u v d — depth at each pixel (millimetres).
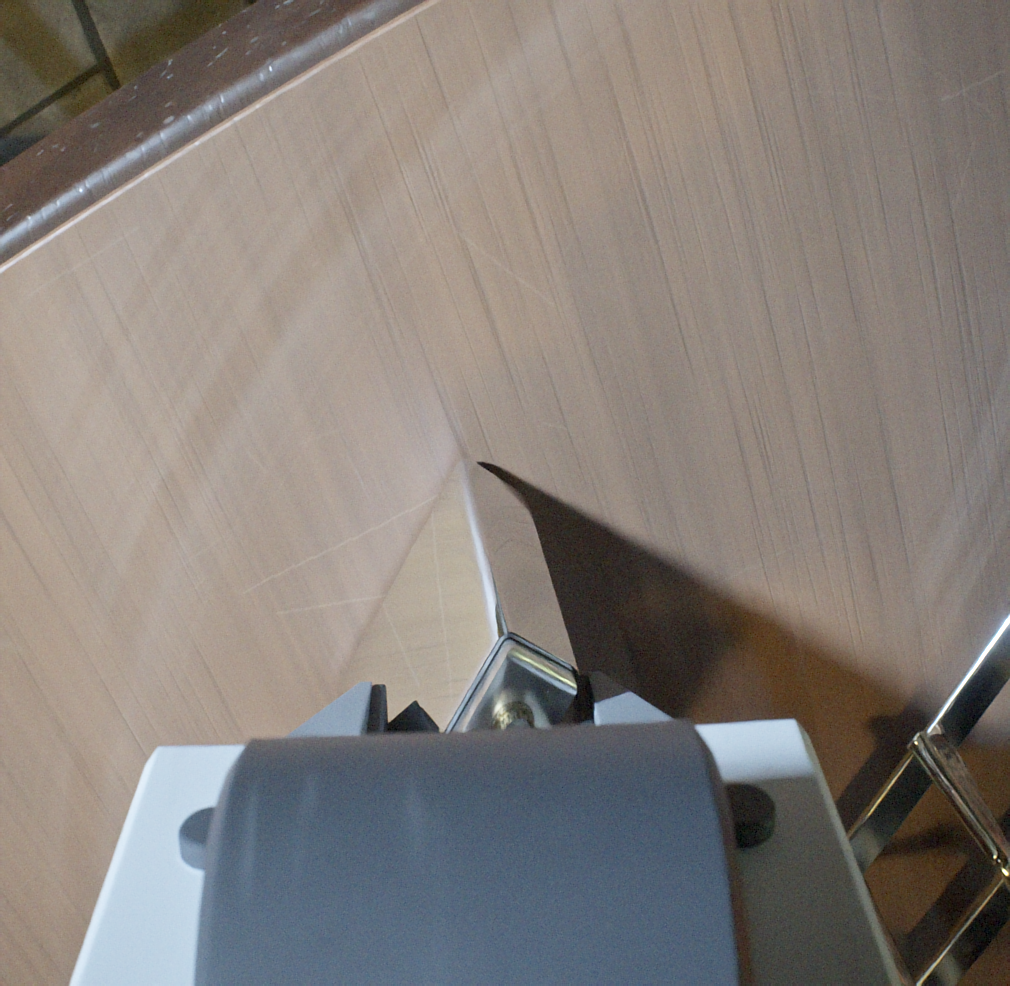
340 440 194
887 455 215
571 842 79
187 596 200
